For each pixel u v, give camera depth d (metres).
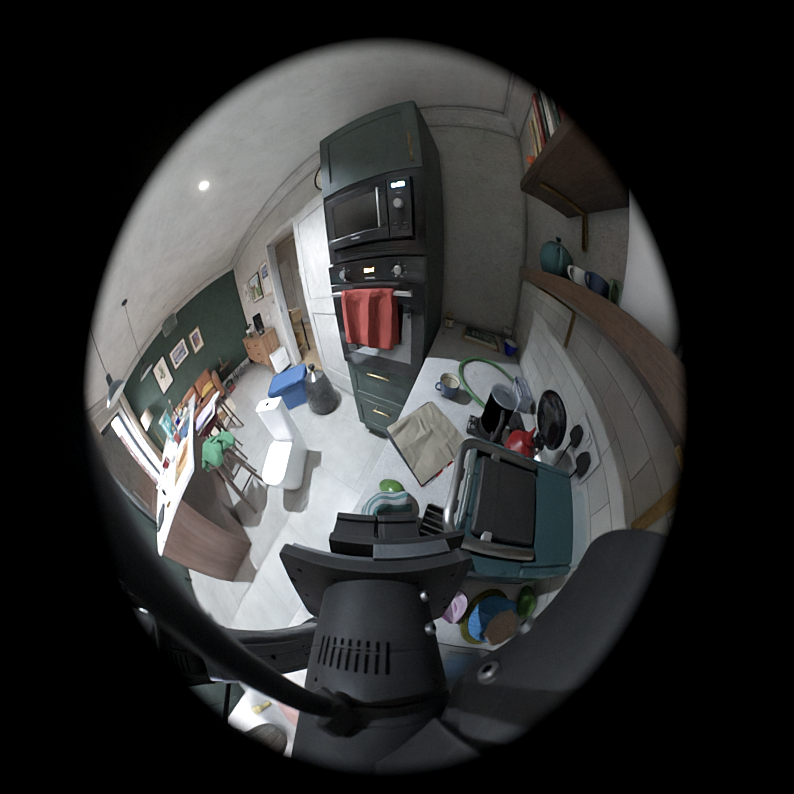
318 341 1.931
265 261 1.543
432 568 0.054
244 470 1.406
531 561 0.077
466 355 0.826
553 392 0.202
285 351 2.599
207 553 0.375
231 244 1.072
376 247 0.604
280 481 1.017
